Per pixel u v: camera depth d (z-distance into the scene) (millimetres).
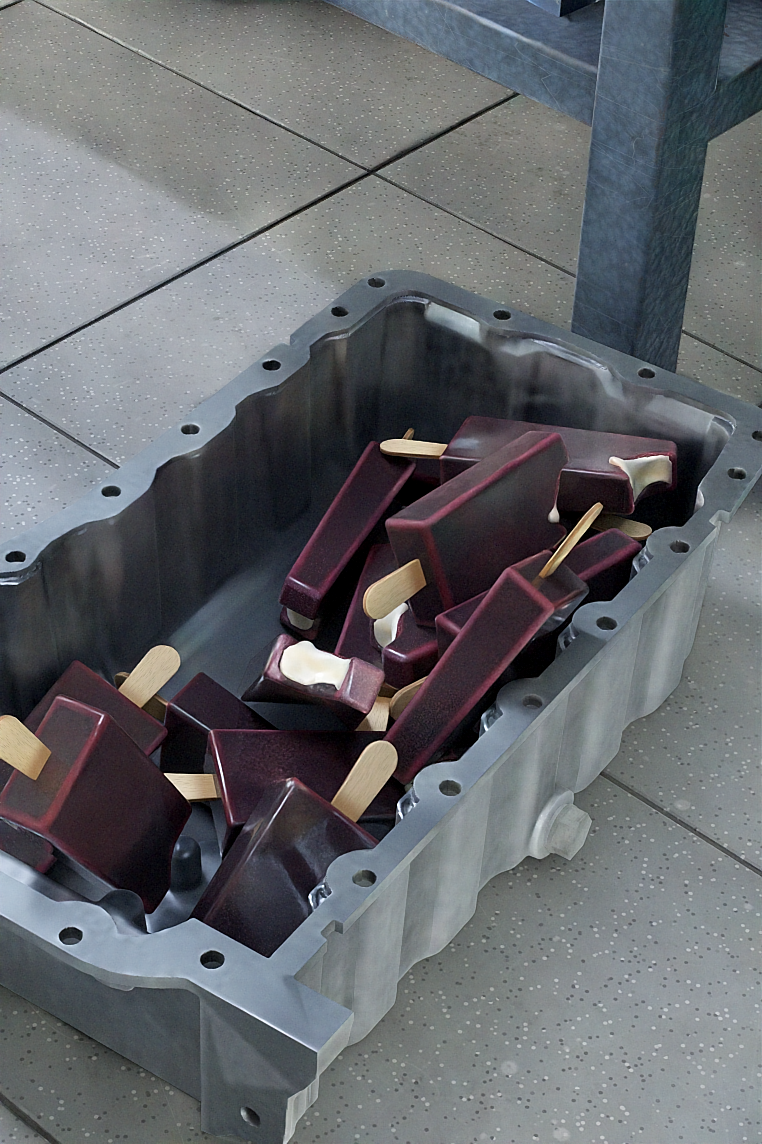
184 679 1120
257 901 951
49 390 1322
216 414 1115
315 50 1610
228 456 1118
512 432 1154
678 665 1132
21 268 1408
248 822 973
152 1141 960
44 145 1509
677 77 1115
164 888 984
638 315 1192
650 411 1149
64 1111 969
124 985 892
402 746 996
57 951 878
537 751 1020
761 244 1456
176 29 1624
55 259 1416
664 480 1138
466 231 1455
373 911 940
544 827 1055
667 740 1138
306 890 959
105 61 1589
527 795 1036
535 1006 1018
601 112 1147
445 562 1046
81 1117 967
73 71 1578
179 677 1120
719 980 1032
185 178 1487
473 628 976
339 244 1439
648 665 1119
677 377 1150
